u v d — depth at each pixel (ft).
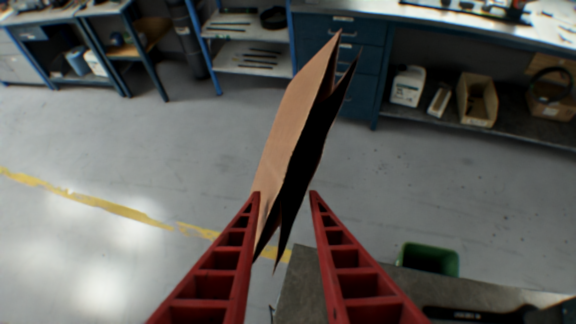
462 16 4.388
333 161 6.613
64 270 5.700
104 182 6.899
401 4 4.677
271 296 5.152
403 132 6.883
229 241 0.437
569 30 4.048
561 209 5.378
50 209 6.608
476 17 4.360
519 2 3.969
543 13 4.377
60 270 5.705
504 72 6.560
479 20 4.307
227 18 6.884
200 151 7.130
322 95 0.612
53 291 5.449
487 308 2.115
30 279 5.619
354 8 4.685
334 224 0.462
